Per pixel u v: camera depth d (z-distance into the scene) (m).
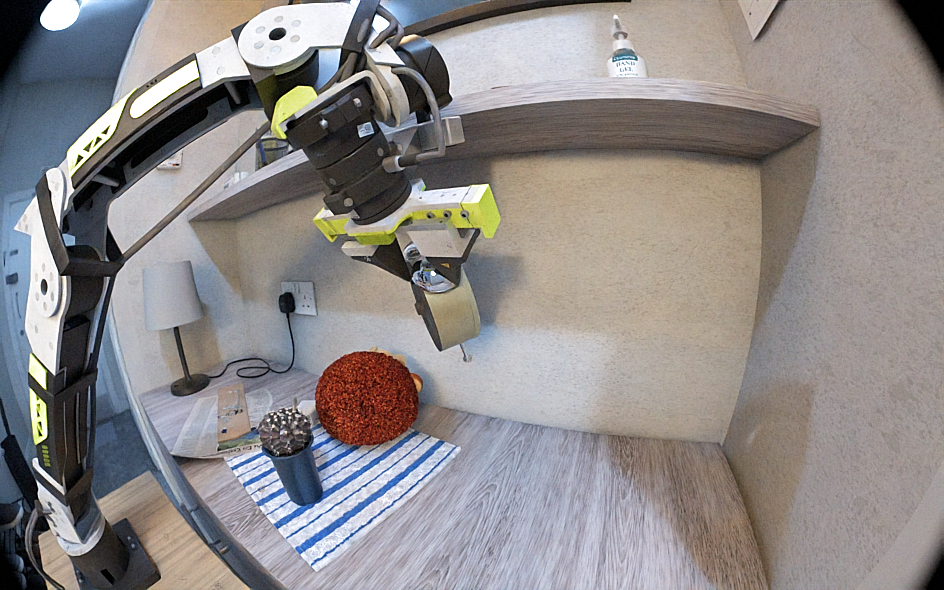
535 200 0.460
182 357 0.589
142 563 0.147
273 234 0.733
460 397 0.595
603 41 0.347
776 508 0.201
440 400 0.617
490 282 0.519
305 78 0.162
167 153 0.145
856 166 0.107
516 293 0.506
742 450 0.331
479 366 0.563
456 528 0.310
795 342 0.240
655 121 0.270
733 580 0.168
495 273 0.512
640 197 0.396
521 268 0.493
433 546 0.283
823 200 0.171
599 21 0.337
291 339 0.751
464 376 0.581
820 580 0.079
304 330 0.751
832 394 0.159
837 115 0.110
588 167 0.416
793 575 0.118
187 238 0.664
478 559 0.266
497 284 0.515
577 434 0.487
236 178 0.611
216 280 0.777
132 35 0.653
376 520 0.312
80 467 0.117
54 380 0.082
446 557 0.269
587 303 0.463
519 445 0.470
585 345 0.478
